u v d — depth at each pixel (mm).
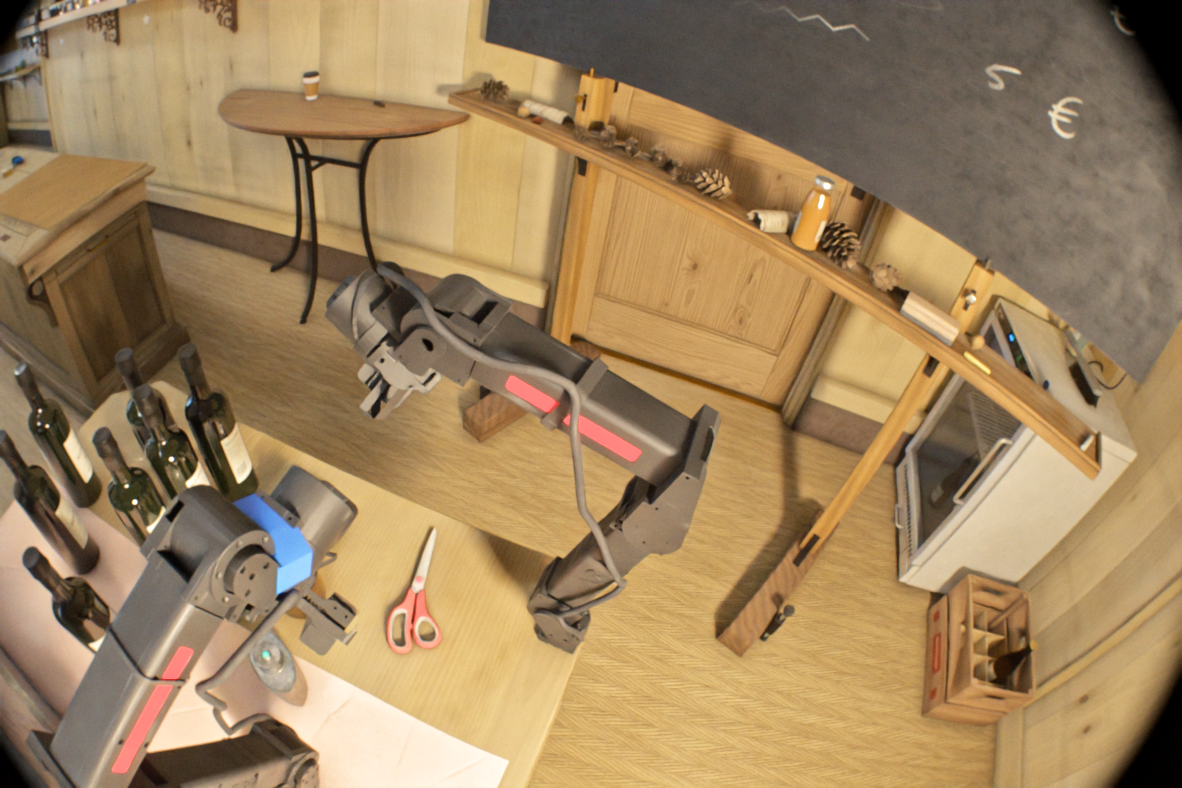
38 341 1657
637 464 500
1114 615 1040
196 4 1779
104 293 1620
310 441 1881
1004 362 1013
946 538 1549
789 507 1955
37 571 427
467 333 469
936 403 1868
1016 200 854
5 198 1412
